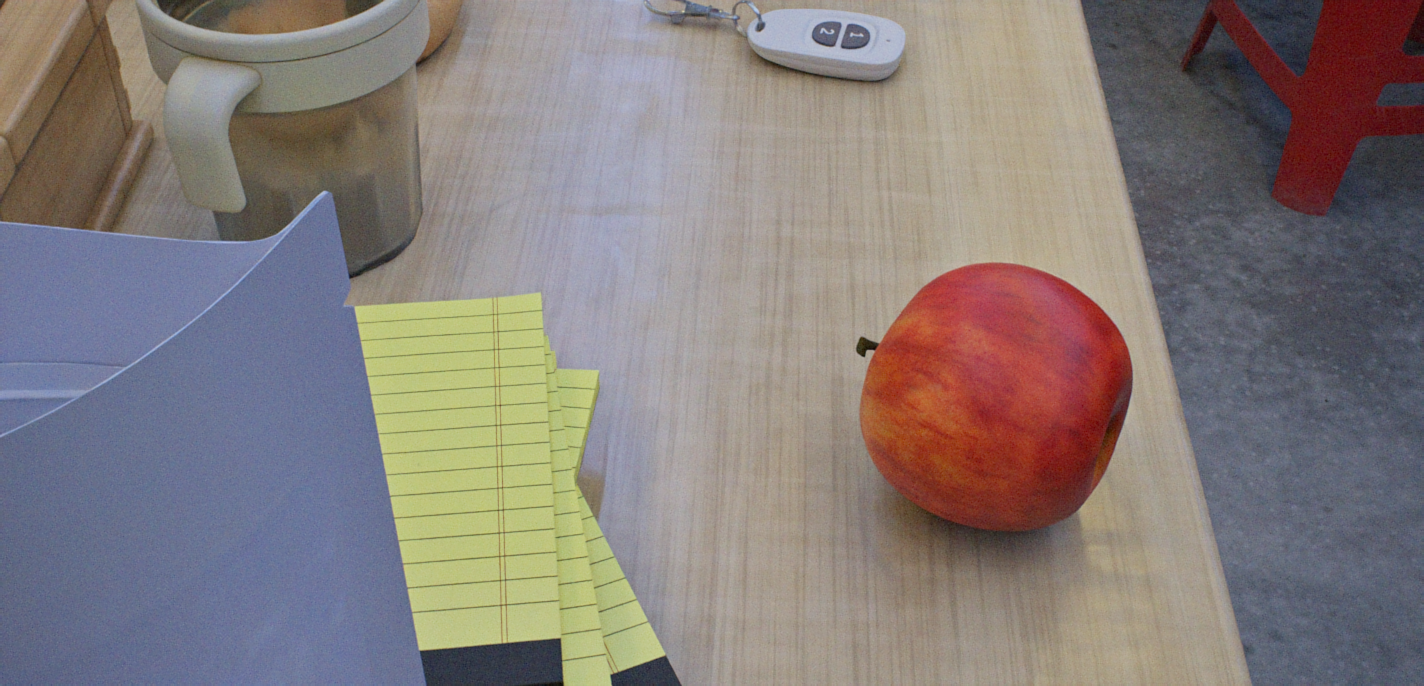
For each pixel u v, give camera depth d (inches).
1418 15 80.97
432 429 15.61
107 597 7.16
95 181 19.86
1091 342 15.14
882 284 19.46
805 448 17.31
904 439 15.25
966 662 15.18
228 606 7.83
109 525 6.95
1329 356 63.39
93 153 19.78
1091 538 16.40
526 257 19.73
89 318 7.65
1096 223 20.48
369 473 8.53
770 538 16.32
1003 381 14.81
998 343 14.97
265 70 16.89
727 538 16.31
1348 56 66.84
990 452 14.84
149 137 21.23
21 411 8.18
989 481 14.96
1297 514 56.91
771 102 22.48
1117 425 16.01
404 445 15.43
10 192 17.38
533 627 13.77
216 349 6.99
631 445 17.30
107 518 6.92
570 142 21.64
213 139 16.59
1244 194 71.59
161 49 17.23
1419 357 63.44
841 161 21.42
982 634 15.44
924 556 16.18
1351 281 67.02
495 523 14.68
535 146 21.56
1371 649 52.42
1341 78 67.35
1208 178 72.48
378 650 9.37
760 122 22.10
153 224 20.10
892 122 22.16
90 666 7.32
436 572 14.22
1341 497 57.58
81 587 7.03
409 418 15.72
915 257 19.88
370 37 17.20
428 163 21.21
